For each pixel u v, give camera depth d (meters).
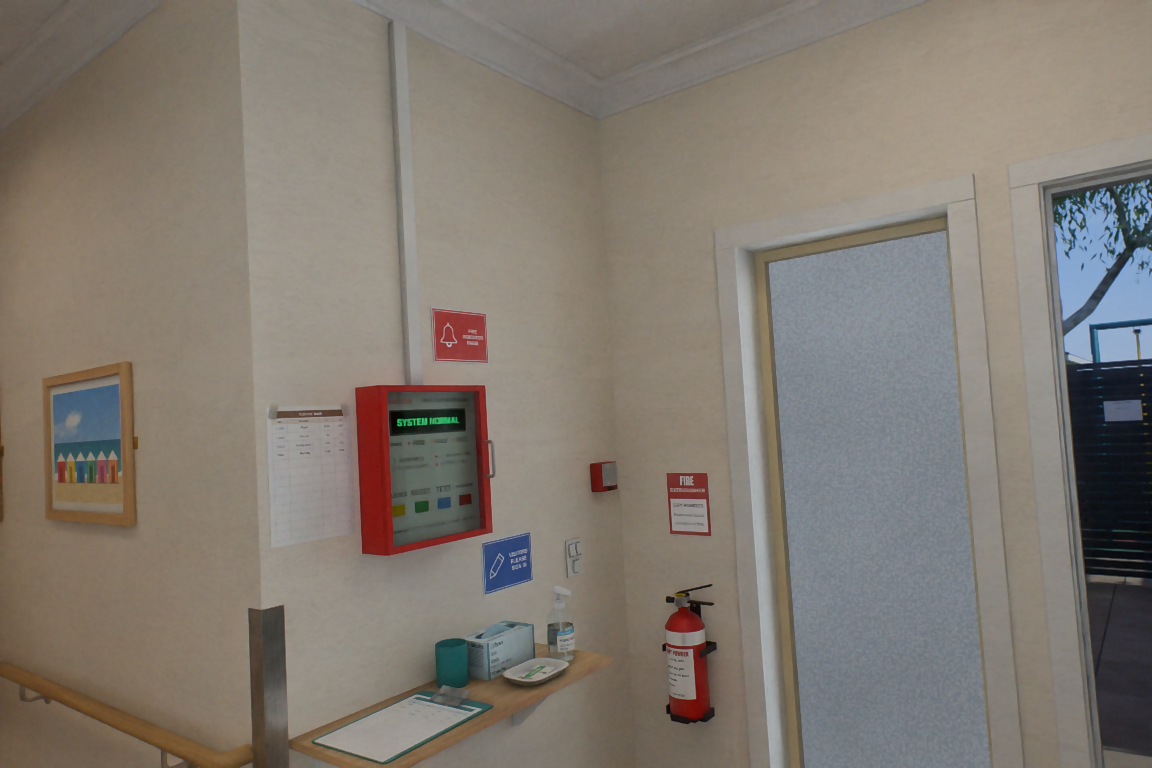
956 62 1.976
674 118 2.487
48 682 2.093
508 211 2.263
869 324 2.260
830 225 2.155
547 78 2.428
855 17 2.119
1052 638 1.830
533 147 2.380
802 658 2.383
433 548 1.937
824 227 2.165
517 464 2.212
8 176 2.486
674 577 2.483
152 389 1.865
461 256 2.093
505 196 2.257
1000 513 1.896
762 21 2.220
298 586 1.632
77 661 2.136
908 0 2.036
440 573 1.949
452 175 2.089
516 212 2.292
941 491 2.139
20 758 2.399
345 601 1.721
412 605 1.871
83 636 2.112
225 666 1.649
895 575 2.214
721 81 2.384
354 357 1.788
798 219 2.212
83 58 2.093
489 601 2.081
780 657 2.378
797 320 2.394
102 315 2.044
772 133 2.280
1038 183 1.855
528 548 2.218
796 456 2.395
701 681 2.316
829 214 2.157
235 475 1.627
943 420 2.136
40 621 2.307
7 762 2.469
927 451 2.162
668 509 2.497
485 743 2.031
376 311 1.849
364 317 1.819
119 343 1.980
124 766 1.948
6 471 2.496
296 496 1.642
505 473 2.169
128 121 1.946
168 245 1.815
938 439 2.144
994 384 1.920
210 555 1.691
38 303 2.327
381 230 1.879
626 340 2.600
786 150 2.253
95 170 2.071
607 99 2.621
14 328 2.454
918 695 2.177
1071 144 1.824
